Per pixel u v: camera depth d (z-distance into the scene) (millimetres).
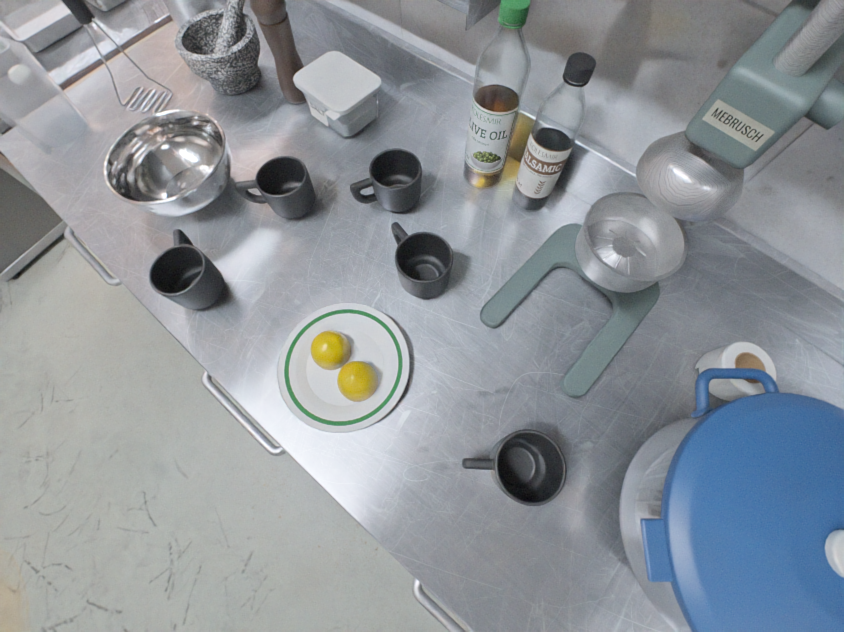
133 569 1201
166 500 1279
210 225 645
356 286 599
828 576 284
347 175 680
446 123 724
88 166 700
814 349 552
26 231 1527
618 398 531
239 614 1156
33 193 1474
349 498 488
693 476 329
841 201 415
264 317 582
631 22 427
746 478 320
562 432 515
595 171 592
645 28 422
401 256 565
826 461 321
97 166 699
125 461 1326
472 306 584
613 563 457
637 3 409
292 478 1304
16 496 1282
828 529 297
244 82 749
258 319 580
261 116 738
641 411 524
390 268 610
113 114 750
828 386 532
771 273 517
